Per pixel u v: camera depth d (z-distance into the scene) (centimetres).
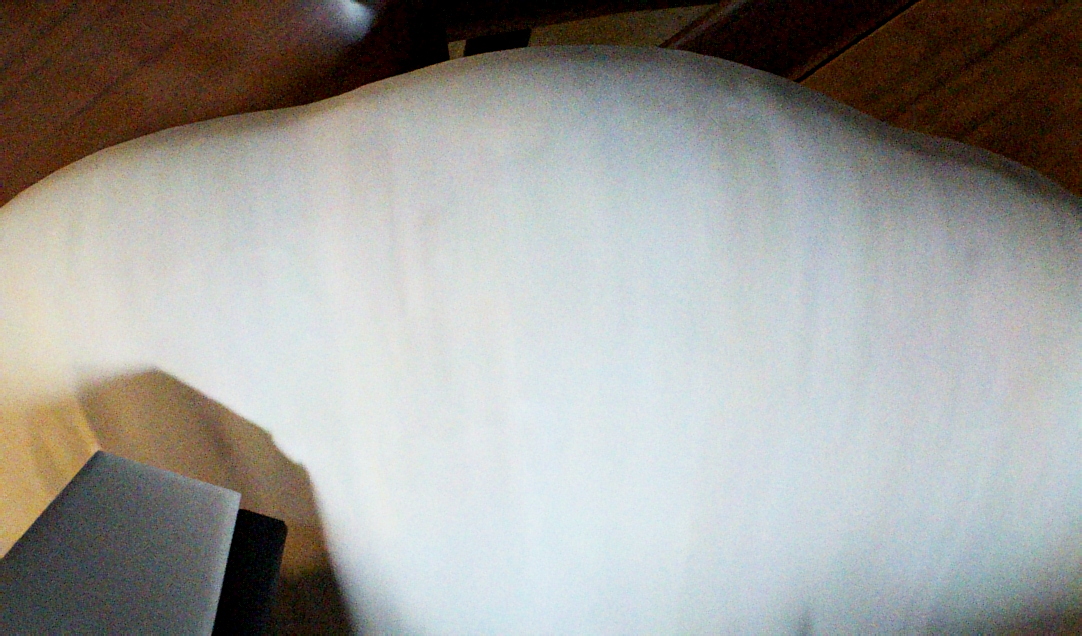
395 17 54.4
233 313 8.8
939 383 9.0
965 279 9.2
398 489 8.6
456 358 8.6
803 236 8.8
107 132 56.6
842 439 8.7
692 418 8.5
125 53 55.9
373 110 9.3
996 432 9.0
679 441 8.5
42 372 9.0
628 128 9.0
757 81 9.5
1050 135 23.6
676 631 8.5
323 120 9.4
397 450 8.6
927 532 8.9
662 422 8.5
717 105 9.2
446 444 8.6
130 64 55.9
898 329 8.9
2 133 57.2
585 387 8.5
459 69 9.5
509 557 8.5
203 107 55.8
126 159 9.6
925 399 8.9
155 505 7.9
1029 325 9.2
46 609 7.2
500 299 8.6
